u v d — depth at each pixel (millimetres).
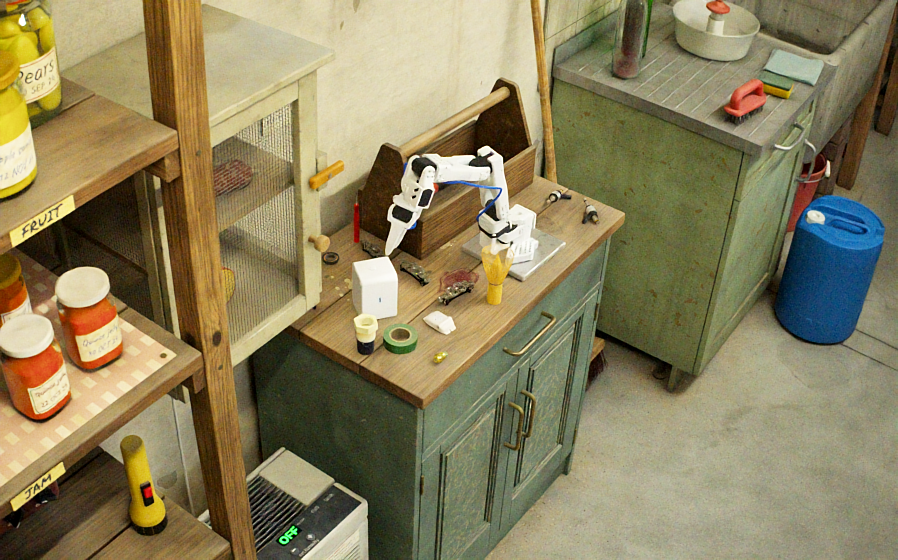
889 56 4589
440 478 2178
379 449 2072
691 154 2683
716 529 2728
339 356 1978
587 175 2917
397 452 2041
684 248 2839
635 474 2871
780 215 3166
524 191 2404
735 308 3128
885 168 4173
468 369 2048
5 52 989
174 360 1308
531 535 2699
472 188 2232
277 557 1961
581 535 2704
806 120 2962
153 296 1517
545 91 2604
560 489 2822
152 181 1379
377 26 2121
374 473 2125
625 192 2868
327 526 2026
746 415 3058
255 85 1476
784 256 3667
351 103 2159
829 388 3157
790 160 2972
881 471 2894
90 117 1146
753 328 3360
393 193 2150
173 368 1297
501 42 2551
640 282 2987
